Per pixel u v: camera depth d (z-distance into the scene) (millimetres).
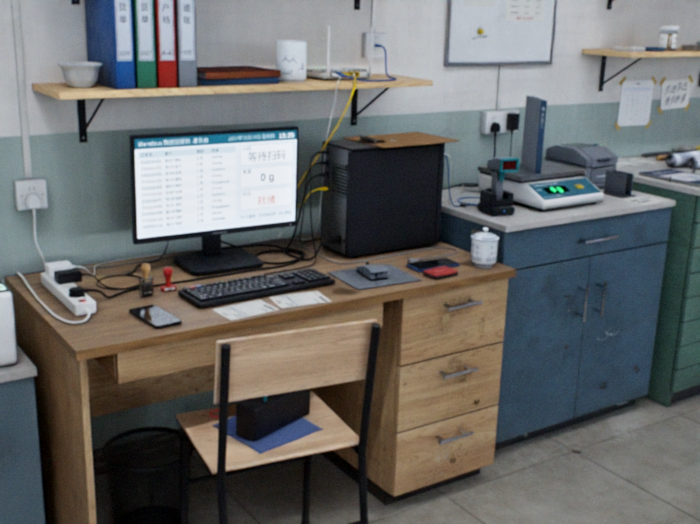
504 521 2848
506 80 3618
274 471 3109
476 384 2930
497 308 2896
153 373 2272
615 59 3934
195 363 2332
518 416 3246
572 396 3387
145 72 2537
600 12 3812
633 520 2873
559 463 3216
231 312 2415
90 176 2783
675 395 3729
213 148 2709
